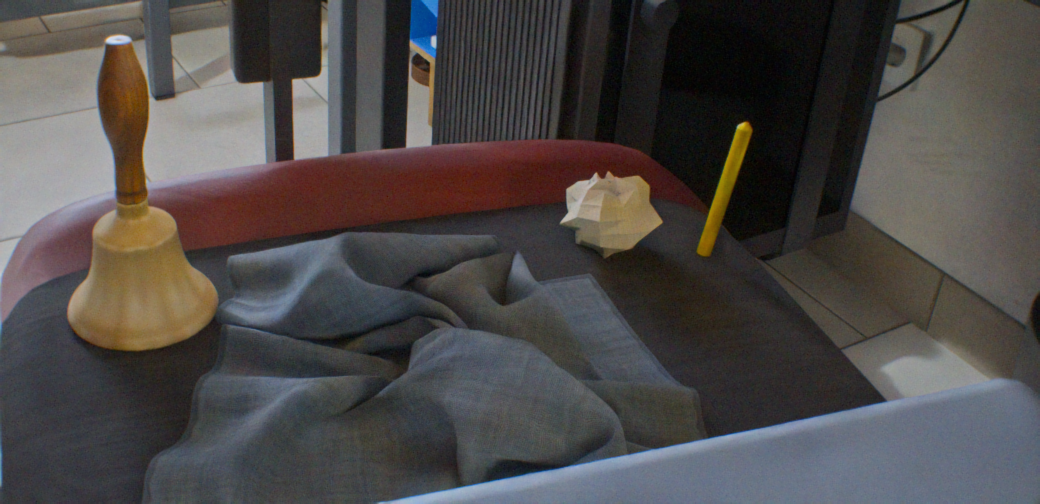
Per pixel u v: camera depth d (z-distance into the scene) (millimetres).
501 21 1026
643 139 1045
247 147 1836
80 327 634
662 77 1026
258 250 723
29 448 566
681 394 610
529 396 539
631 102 1015
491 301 626
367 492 548
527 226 768
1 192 1675
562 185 805
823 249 1670
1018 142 1360
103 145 1811
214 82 2024
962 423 334
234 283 681
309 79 2058
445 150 804
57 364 616
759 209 1189
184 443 569
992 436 330
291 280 663
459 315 635
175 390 604
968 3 1319
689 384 639
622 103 1010
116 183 615
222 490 522
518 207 788
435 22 1729
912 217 1527
